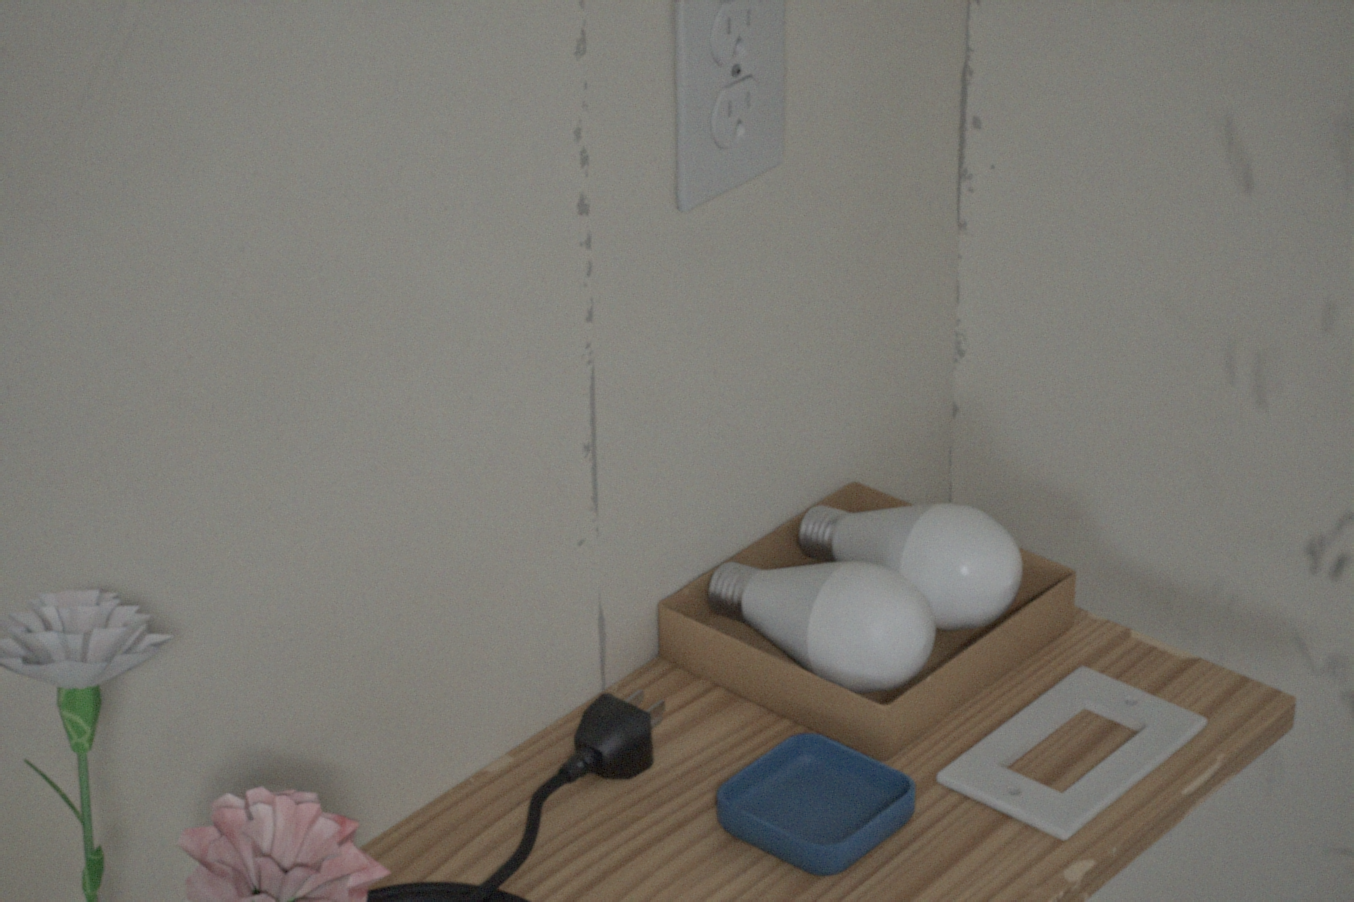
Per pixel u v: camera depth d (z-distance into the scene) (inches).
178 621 48.87
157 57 44.82
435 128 49.80
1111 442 62.02
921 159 60.68
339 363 49.83
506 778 55.76
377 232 49.54
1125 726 56.93
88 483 46.45
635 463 56.71
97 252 45.13
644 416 56.47
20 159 43.48
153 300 46.29
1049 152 60.26
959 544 58.02
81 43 43.66
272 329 48.41
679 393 57.06
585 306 54.16
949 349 63.66
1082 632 59.62
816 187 58.30
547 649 56.46
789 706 57.05
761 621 58.03
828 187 58.59
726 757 56.24
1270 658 61.45
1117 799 55.01
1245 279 58.35
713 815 54.74
